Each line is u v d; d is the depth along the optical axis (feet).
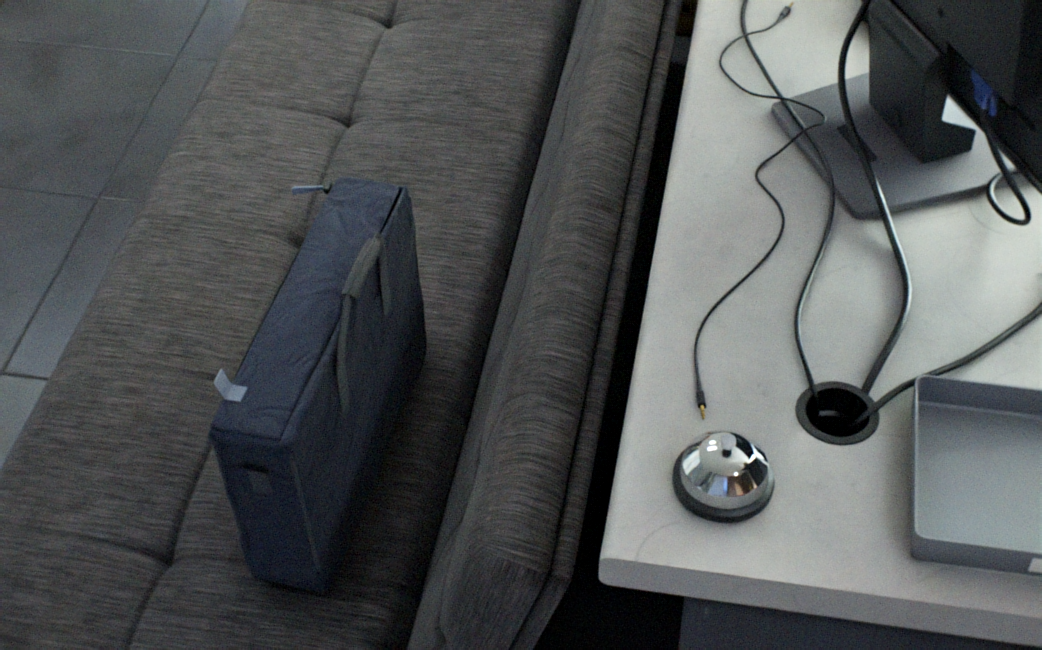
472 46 8.018
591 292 5.049
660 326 4.436
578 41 7.382
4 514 5.959
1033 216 4.728
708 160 4.945
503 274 6.952
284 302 5.365
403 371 6.128
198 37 10.425
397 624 5.625
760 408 4.211
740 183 4.864
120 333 6.629
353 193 5.763
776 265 4.601
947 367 4.254
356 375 5.483
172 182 7.312
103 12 10.654
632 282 8.690
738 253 4.641
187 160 7.420
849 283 4.542
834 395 4.277
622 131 5.618
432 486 6.048
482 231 7.027
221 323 6.676
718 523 3.945
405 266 5.889
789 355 4.346
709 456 3.926
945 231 4.689
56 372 6.532
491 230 7.037
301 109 7.712
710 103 5.150
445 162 7.365
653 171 9.355
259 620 5.593
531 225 6.426
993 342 4.331
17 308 8.649
